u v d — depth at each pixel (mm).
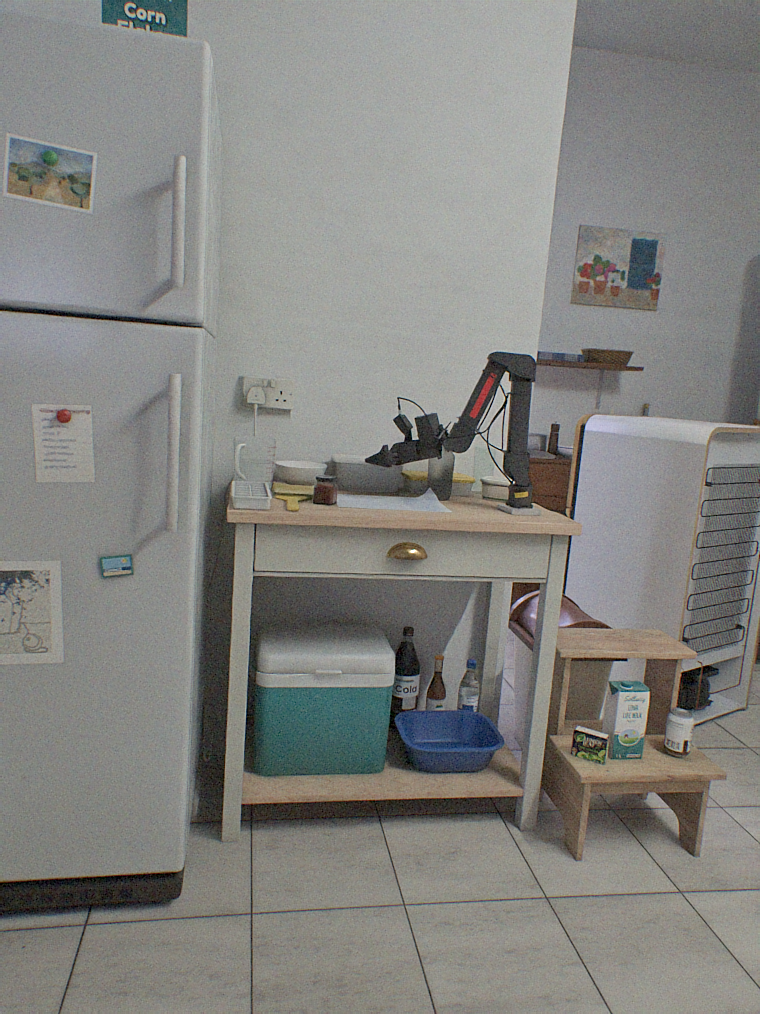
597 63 3855
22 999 1409
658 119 3958
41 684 1501
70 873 1581
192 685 1622
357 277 2165
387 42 2070
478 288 2230
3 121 1318
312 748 1992
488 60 2122
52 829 1557
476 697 2321
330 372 2200
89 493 1451
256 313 2135
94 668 1513
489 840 1982
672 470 2566
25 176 1337
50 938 1554
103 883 1614
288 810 2048
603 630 2199
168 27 1781
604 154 3942
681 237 4092
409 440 1984
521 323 2271
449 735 2248
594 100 3885
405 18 2067
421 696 2433
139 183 1371
